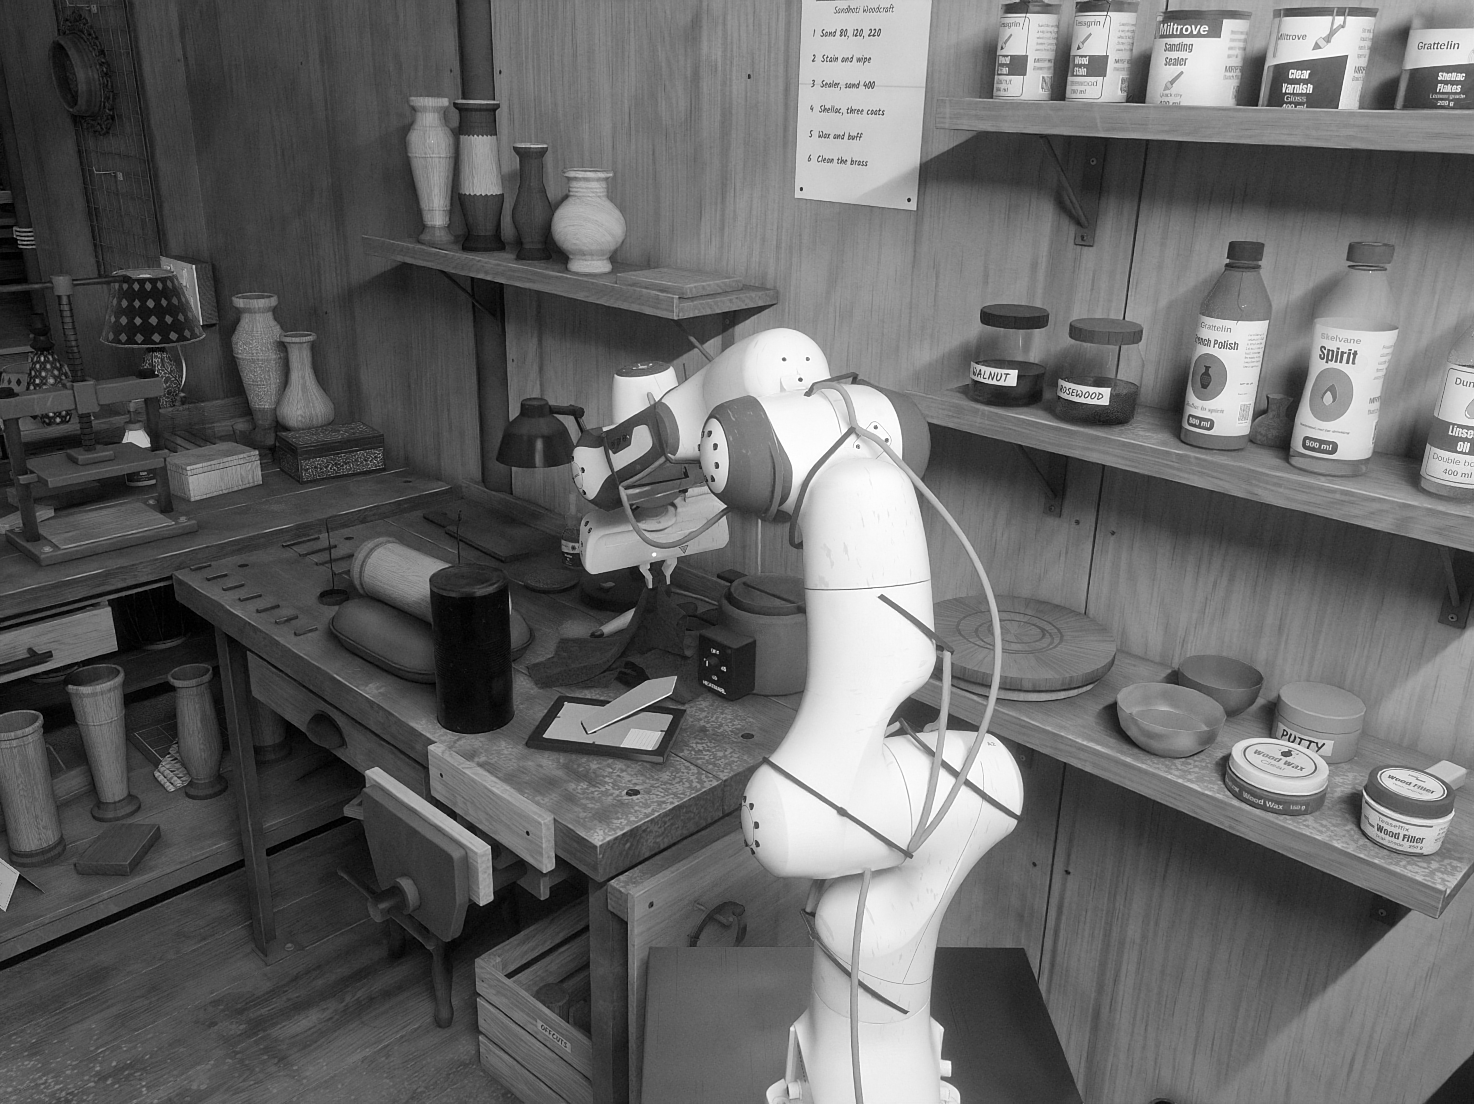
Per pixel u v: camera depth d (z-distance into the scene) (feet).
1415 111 3.471
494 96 7.227
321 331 9.256
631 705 5.388
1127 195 4.698
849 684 3.453
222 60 9.312
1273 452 4.251
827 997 3.746
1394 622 4.392
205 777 8.476
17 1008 7.446
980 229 5.168
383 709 5.611
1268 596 4.683
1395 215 4.091
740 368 3.945
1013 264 5.099
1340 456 3.969
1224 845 5.057
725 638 5.651
